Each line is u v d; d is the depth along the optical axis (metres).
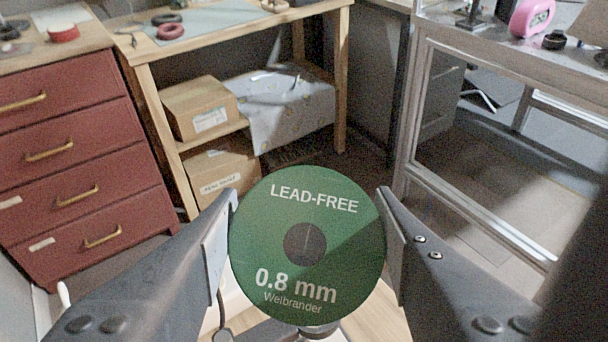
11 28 1.018
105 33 1.028
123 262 1.446
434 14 1.107
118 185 1.243
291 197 0.129
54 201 1.151
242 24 1.236
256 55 1.779
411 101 1.287
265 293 0.127
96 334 0.069
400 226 0.112
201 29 1.213
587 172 1.683
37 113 1.001
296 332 0.241
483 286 0.080
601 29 0.840
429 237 0.103
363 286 0.124
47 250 1.223
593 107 0.819
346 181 0.128
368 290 0.124
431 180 1.375
